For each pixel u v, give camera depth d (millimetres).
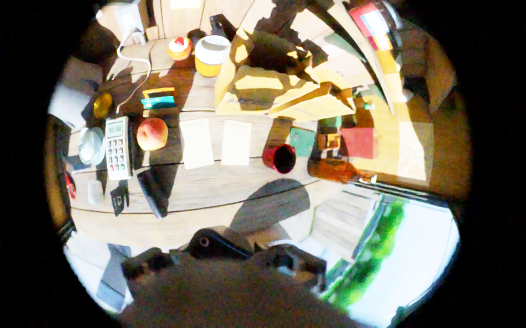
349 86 254
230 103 261
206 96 310
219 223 362
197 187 325
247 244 148
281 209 474
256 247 126
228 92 197
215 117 330
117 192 180
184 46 202
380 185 550
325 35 248
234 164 368
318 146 536
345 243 1318
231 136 356
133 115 189
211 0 122
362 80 470
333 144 576
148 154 251
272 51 177
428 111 179
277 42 149
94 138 114
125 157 178
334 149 614
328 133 574
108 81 135
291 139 455
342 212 1452
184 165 304
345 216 1398
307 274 55
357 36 96
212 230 114
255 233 440
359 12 57
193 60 271
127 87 185
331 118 507
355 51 191
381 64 187
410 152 347
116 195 173
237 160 371
